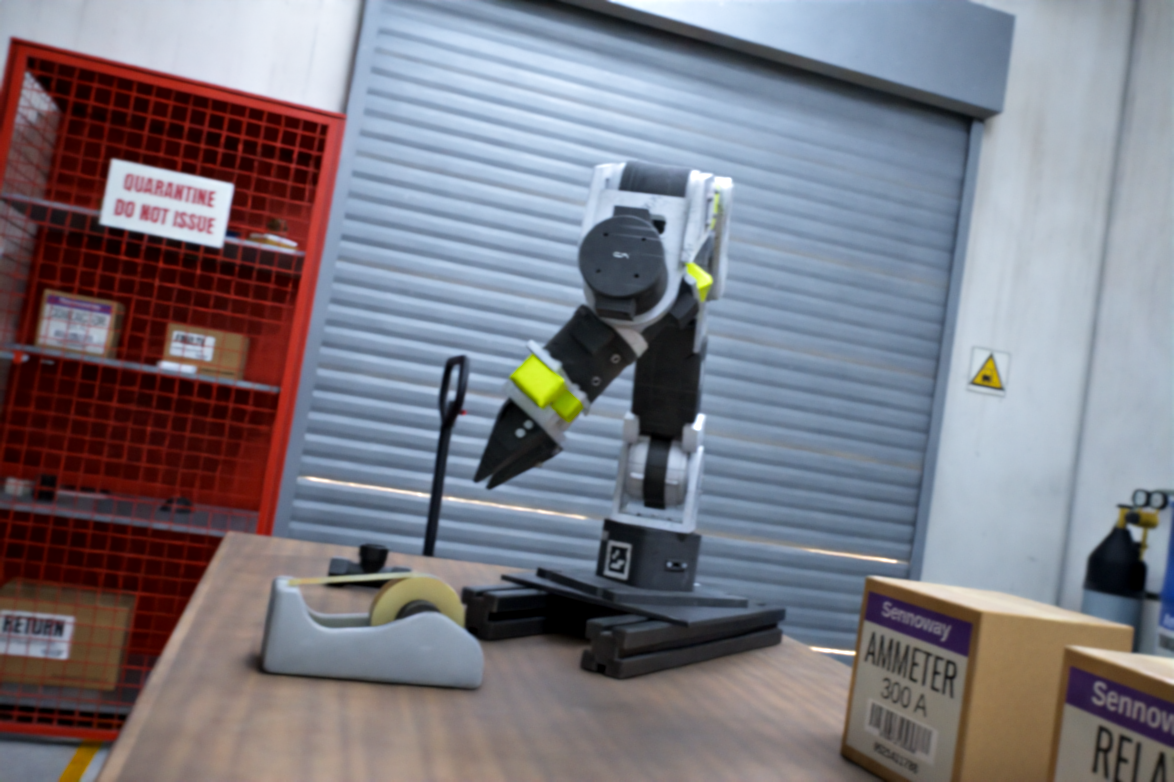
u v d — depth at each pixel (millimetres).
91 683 2996
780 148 4116
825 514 4107
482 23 3798
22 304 3326
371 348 3641
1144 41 4544
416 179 3704
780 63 4124
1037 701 626
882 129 4244
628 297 668
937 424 4214
